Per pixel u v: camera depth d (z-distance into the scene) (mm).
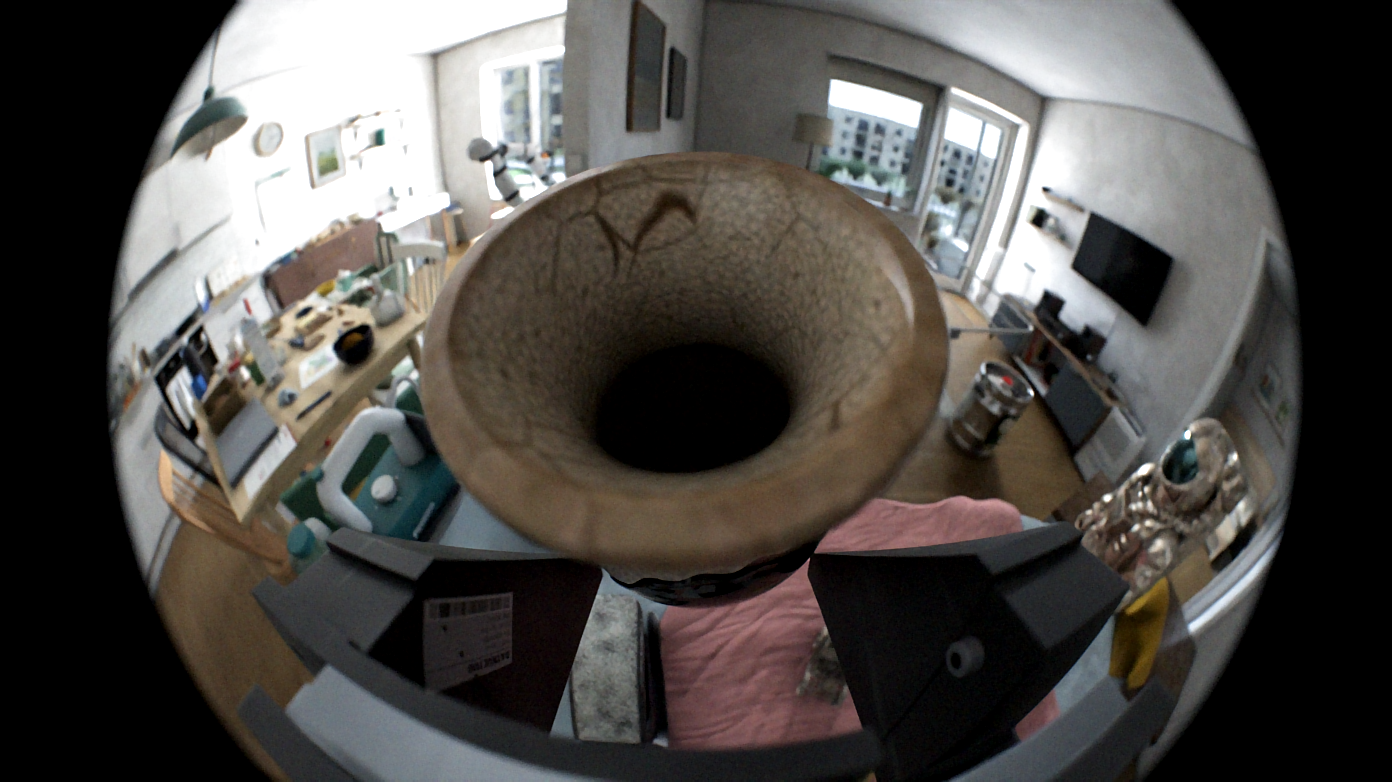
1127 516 131
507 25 2105
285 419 491
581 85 996
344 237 1939
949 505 365
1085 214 1638
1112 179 1230
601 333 82
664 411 178
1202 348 608
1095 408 1343
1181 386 792
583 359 77
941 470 1491
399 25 1201
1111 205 1316
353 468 354
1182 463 87
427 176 3043
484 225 3715
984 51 1540
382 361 740
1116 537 139
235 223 863
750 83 2500
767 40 2211
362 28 912
